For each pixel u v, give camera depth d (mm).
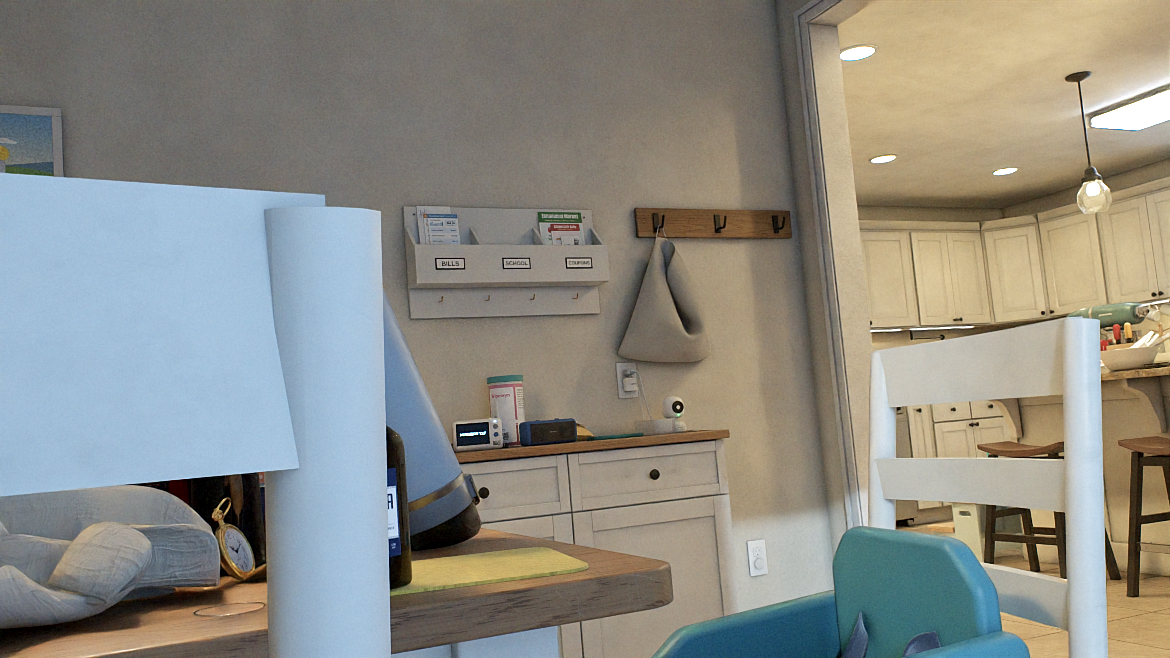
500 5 3187
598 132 3276
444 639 583
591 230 3199
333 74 2933
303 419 263
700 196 3410
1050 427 4971
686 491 2813
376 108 2974
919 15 4111
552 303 3117
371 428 271
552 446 2646
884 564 1093
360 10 2992
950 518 7131
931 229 7738
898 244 7572
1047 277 7724
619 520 2716
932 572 1013
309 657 264
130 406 243
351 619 267
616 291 3229
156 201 252
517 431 2818
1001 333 1092
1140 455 4091
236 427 256
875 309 7394
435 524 863
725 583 2827
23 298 233
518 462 2617
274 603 270
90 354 239
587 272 3078
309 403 263
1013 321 7827
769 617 1173
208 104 2776
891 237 7544
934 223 7717
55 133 2590
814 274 3486
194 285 255
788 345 3482
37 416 232
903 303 7514
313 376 263
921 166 6741
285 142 2850
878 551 1103
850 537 1156
